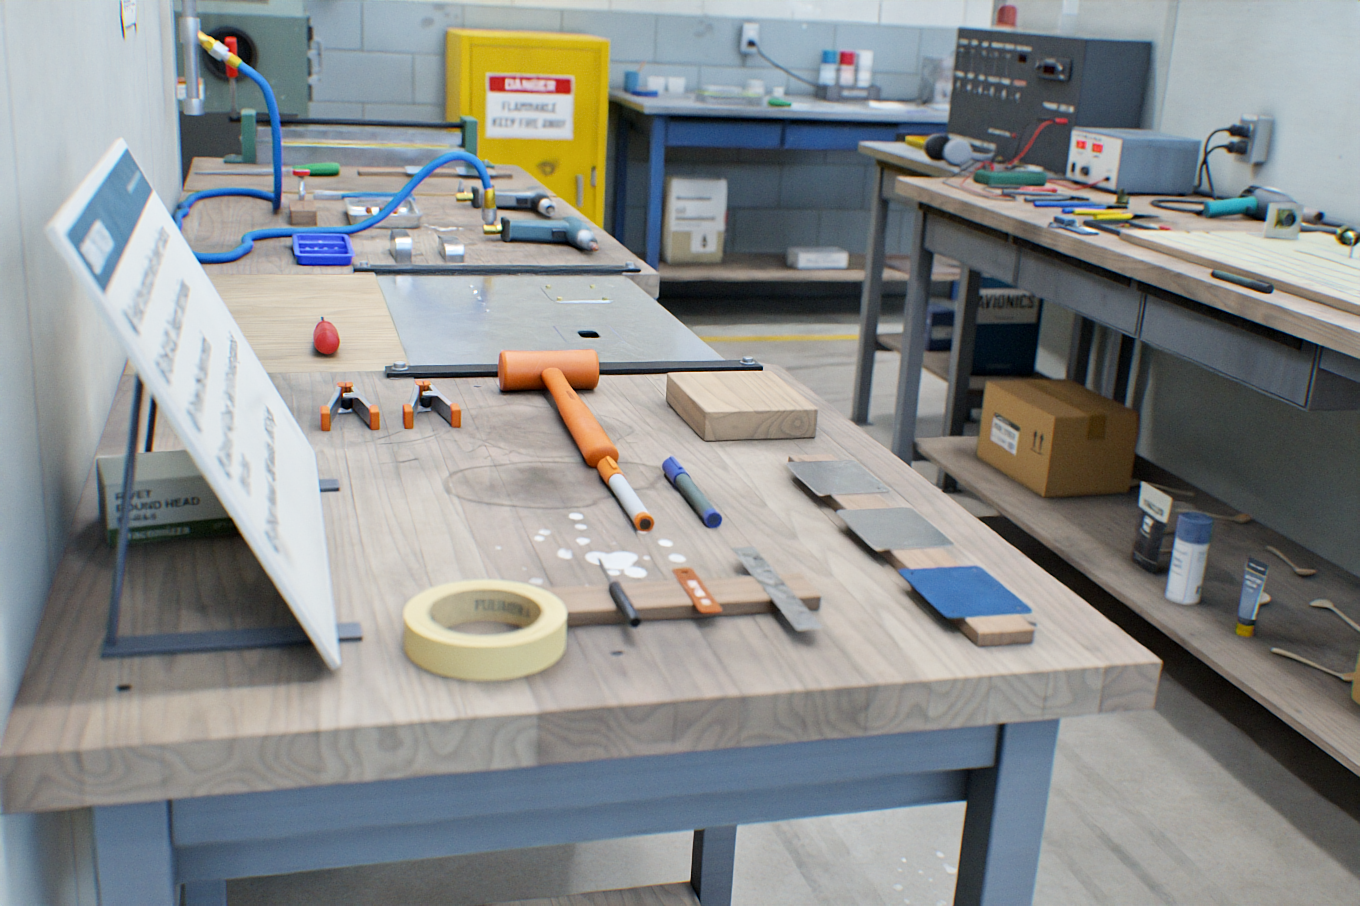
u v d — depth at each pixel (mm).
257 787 860
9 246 910
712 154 6360
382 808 951
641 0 6074
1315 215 3127
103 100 1478
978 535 1231
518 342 1793
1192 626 2766
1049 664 997
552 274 2219
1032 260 3130
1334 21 3204
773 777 1025
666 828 1065
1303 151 3313
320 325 1710
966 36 4429
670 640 1001
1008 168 3633
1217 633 2741
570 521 1212
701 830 1840
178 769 844
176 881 958
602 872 2275
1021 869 1102
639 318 1958
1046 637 1039
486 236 2520
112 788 836
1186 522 2827
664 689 931
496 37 5521
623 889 1866
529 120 5649
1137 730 2820
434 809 961
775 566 1140
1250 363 2445
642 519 1193
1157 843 2439
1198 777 2658
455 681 926
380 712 882
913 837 2417
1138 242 2815
